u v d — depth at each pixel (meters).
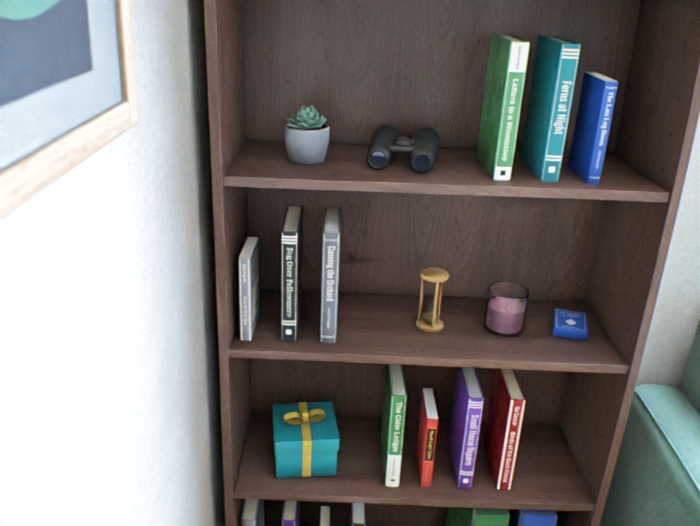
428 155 1.195
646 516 1.437
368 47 1.335
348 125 1.397
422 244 1.498
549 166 1.178
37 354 0.578
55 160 0.541
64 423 0.642
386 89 1.367
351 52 1.340
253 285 1.320
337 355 1.296
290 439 1.440
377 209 1.468
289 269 1.266
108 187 0.738
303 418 1.488
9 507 0.530
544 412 1.668
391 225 1.482
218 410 1.490
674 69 1.150
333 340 1.328
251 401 1.672
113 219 0.758
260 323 1.395
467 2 1.299
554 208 1.459
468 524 1.534
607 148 1.406
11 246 0.525
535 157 1.227
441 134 1.400
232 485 1.419
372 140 1.266
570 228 1.477
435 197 1.454
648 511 1.428
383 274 1.529
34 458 0.577
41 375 0.587
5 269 0.516
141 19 0.831
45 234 0.585
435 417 1.401
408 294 1.545
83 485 0.695
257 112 1.390
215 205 1.174
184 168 1.083
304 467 1.468
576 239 1.487
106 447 0.764
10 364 0.529
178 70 1.023
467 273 1.524
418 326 1.395
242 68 1.332
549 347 1.346
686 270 1.549
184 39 1.053
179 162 1.049
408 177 1.190
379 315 1.445
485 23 1.314
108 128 0.659
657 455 1.409
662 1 1.196
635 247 1.288
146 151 0.873
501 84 1.152
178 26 1.013
